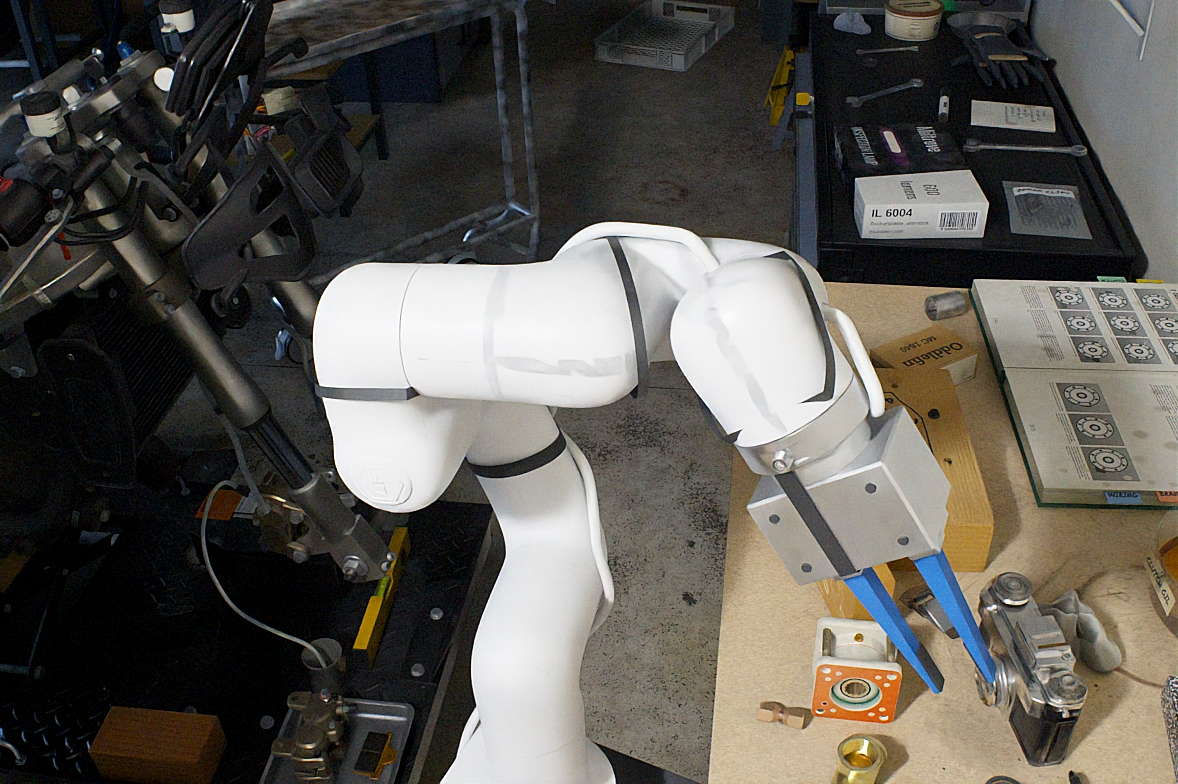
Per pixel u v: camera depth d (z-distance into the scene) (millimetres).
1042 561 1108
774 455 611
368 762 1723
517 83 4584
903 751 940
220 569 2046
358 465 702
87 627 1993
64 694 1871
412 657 1909
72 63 1398
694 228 3543
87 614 2018
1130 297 1447
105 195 1362
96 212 1345
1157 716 953
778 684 1003
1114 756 923
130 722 1734
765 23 4796
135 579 2087
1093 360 1339
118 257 1383
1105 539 1128
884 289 1524
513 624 804
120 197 1454
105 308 1461
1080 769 915
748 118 4212
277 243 1620
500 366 630
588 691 2122
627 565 2383
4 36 4856
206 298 1756
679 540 2436
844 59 2317
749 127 4145
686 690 2114
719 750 950
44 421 1666
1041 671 890
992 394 1328
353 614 1999
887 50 2343
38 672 1875
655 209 3655
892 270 1711
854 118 2076
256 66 1416
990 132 2010
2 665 1890
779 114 4139
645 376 619
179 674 1900
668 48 4843
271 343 3117
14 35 4897
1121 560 1104
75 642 1965
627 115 4275
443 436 710
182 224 1494
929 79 2217
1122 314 1416
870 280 1727
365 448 697
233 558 1998
